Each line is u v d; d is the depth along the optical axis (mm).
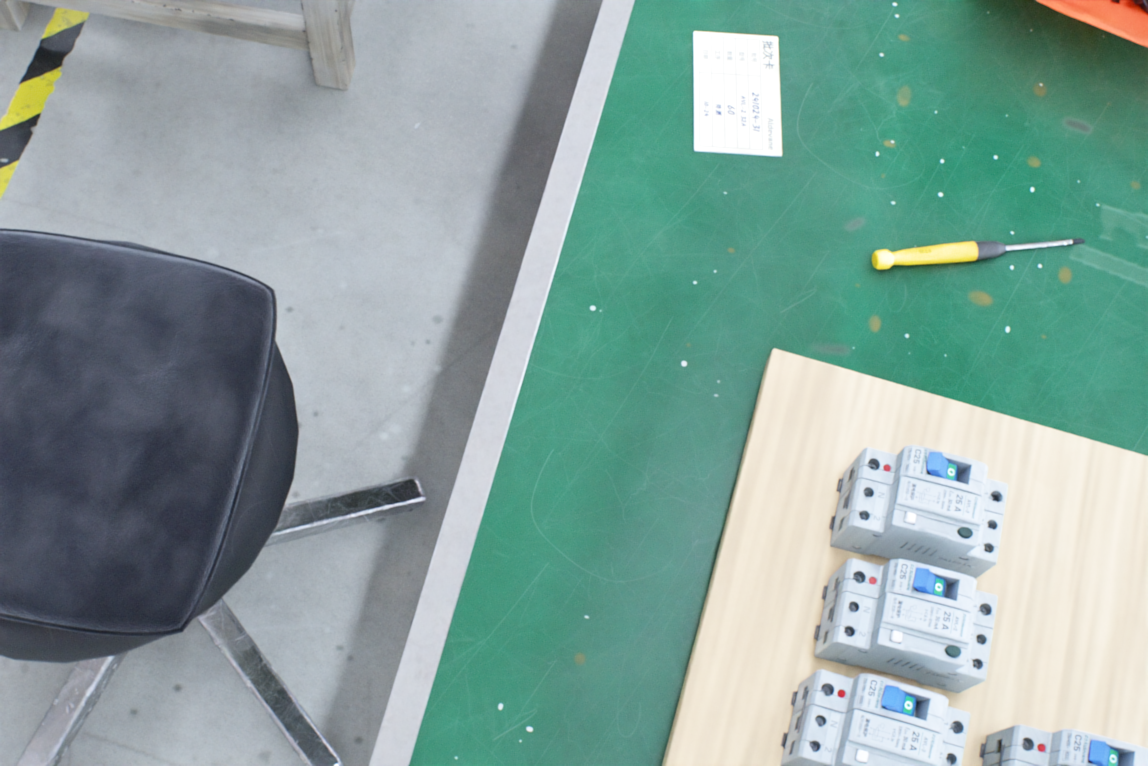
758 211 876
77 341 1061
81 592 989
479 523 793
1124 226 881
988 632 714
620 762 746
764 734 737
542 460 809
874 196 883
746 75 912
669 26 926
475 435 812
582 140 889
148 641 1036
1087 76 924
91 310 1070
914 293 858
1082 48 932
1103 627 764
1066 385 838
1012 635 761
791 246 867
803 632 758
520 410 820
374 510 1512
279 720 1417
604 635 772
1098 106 915
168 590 992
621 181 880
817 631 759
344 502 1501
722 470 811
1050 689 750
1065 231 878
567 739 750
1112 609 768
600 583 783
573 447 813
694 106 902
